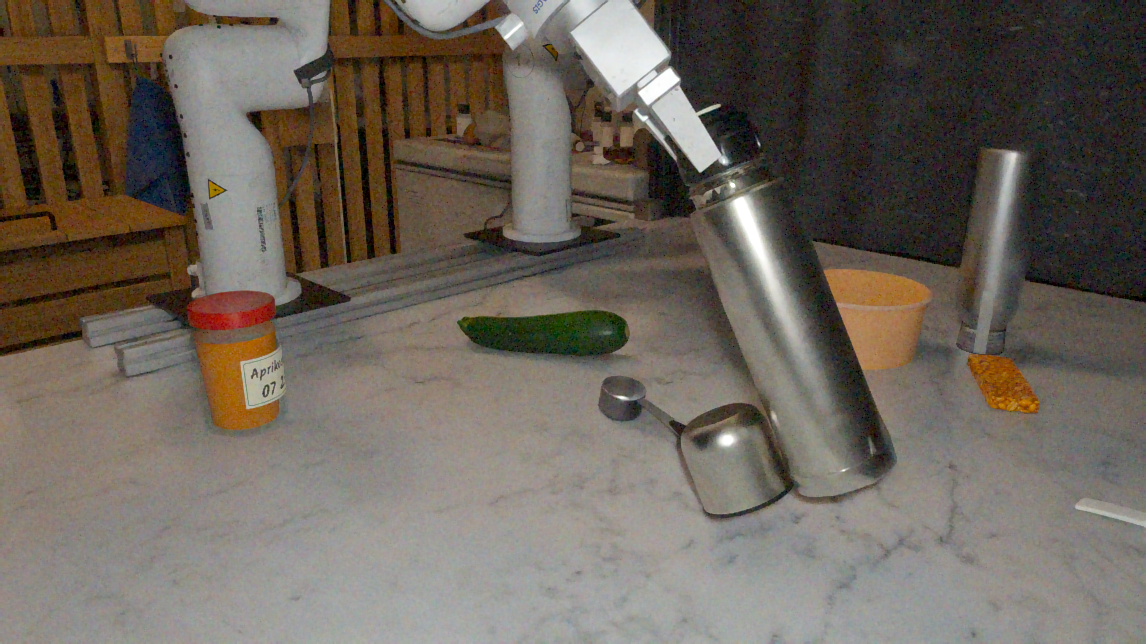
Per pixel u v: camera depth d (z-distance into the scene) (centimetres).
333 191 253.8
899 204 137.0
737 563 57.4
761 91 148.3
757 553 58.5
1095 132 114.6
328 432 76.3
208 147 93.1
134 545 59.5
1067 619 51.9
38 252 191.5
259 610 52.8
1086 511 63.6
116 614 52.4
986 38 121.1
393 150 252.5
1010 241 89.3
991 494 65.9
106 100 202.5
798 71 143.3
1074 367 90.9
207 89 90.4
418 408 81.2
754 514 63.2
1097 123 114.2
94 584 55.3
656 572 56.4
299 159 243.8
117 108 204.6
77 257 166.2
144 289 176.6
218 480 68.1
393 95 260.8
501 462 70.9
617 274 126.2
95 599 53.8
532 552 58.6
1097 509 62.8
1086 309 110.0
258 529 61.4
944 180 130.7
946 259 132.2
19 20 189.0
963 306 94.0
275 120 236.1
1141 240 113.5
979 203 90.3
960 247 130.0
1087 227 117.3
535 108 124.9
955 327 103.3
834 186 144.5
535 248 126.4
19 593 54.4
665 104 49.6
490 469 69.8
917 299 95.3
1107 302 112.8
